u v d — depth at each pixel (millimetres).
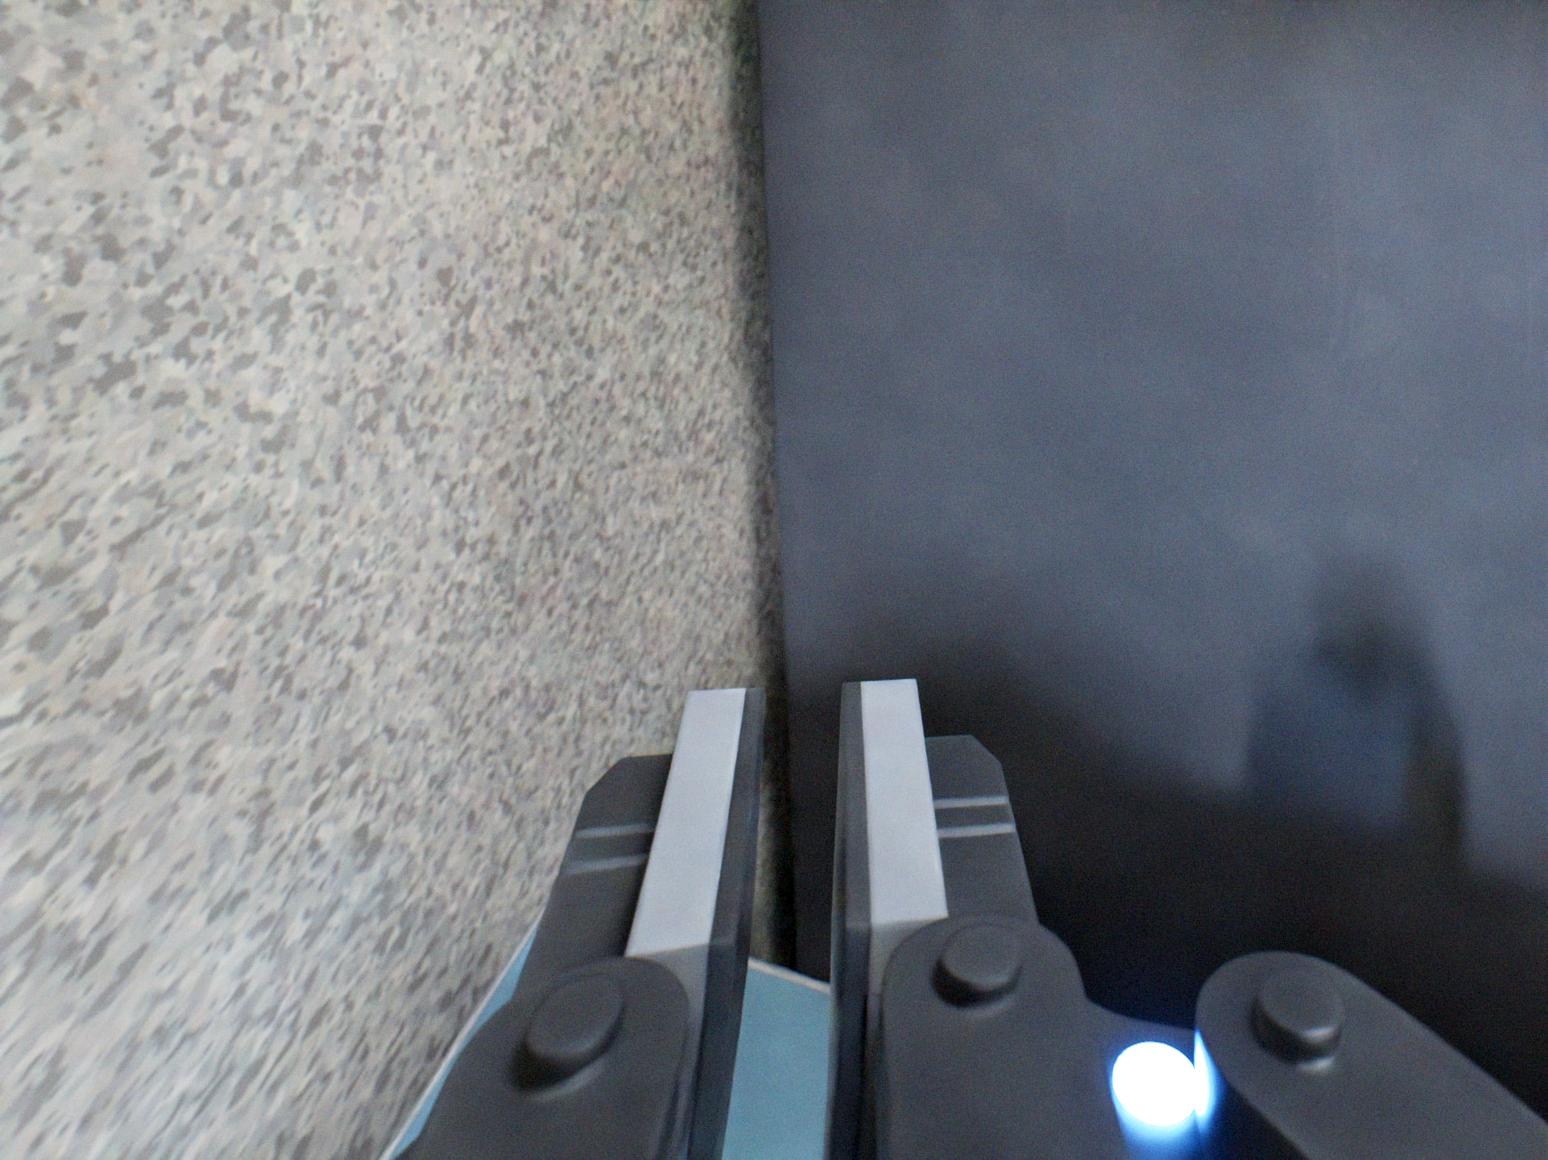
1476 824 489
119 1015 300
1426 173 409
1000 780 111
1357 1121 73
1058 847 555
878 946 86
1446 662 469
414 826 368
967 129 450
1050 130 441
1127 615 502
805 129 468
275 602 307
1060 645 516
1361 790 499
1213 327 449
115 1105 307
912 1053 75
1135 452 475
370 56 311
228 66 274
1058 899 565
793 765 584
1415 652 471
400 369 335
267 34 282
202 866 306
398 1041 383
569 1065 74
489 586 383
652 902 88
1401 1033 78
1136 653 507
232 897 316
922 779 104
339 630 328
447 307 349
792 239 486
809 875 605
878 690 118
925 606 529
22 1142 292
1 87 233
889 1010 78
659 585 482
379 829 355
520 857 420
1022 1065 74
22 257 240
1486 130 399
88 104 247
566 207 395
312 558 316
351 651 333
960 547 514
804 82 461
